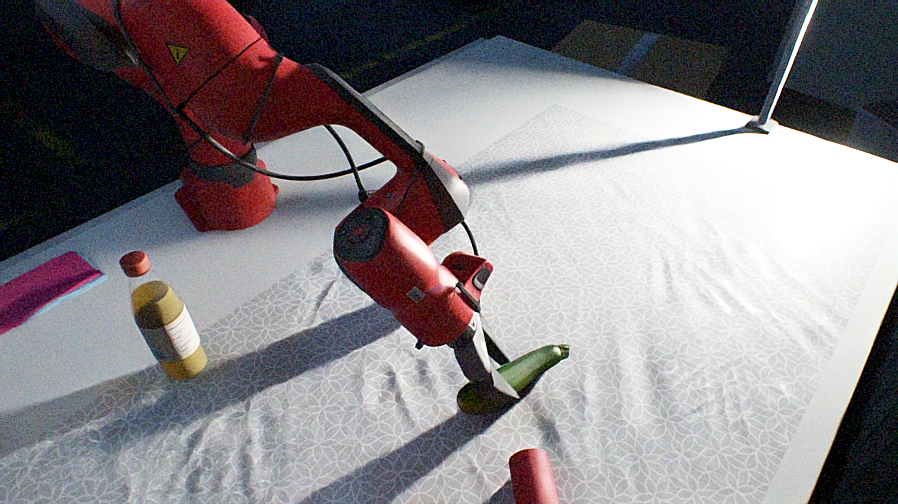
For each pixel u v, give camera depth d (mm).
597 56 2214
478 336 758
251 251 1092
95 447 790
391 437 805
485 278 729
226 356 907
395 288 628
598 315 977
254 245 1104
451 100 1546
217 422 820
